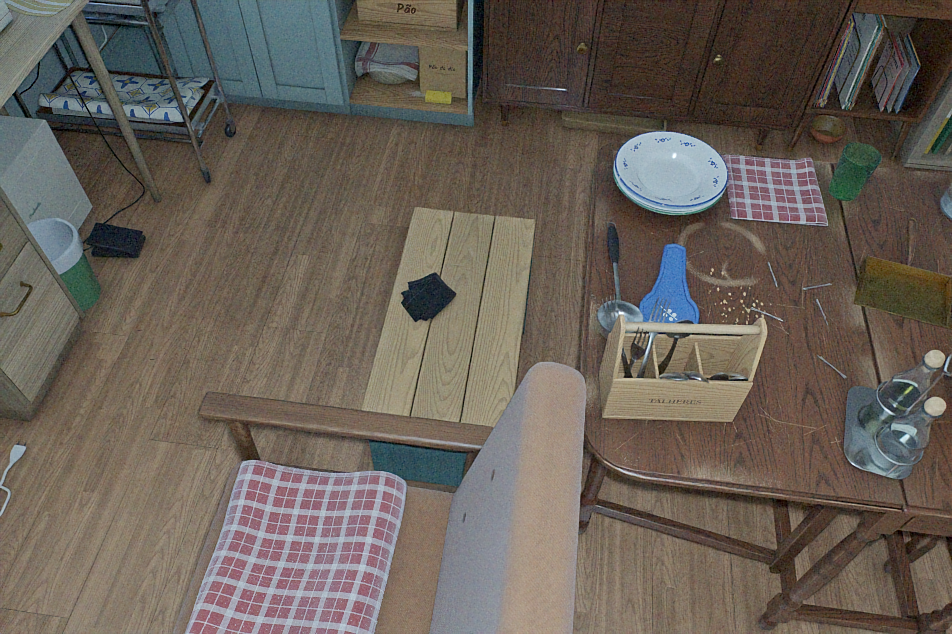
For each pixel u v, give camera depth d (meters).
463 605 1.105
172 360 2.188
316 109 2.872
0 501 1.923
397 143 2.773
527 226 1.901
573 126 2.825
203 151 2.735
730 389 1.146
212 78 2.745
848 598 1.801
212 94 2.608
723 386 1.140
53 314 2.060
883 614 1.779
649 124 2.844
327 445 2.029
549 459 0.999
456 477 1.722
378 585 1.315
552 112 2.892
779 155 2.757
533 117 2.872
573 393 1.070
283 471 1.452
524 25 2.459
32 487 1.947
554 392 1.061
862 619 1.640
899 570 1.708
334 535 1.374
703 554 1.861
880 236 1.478
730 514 1.924
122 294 2.333
